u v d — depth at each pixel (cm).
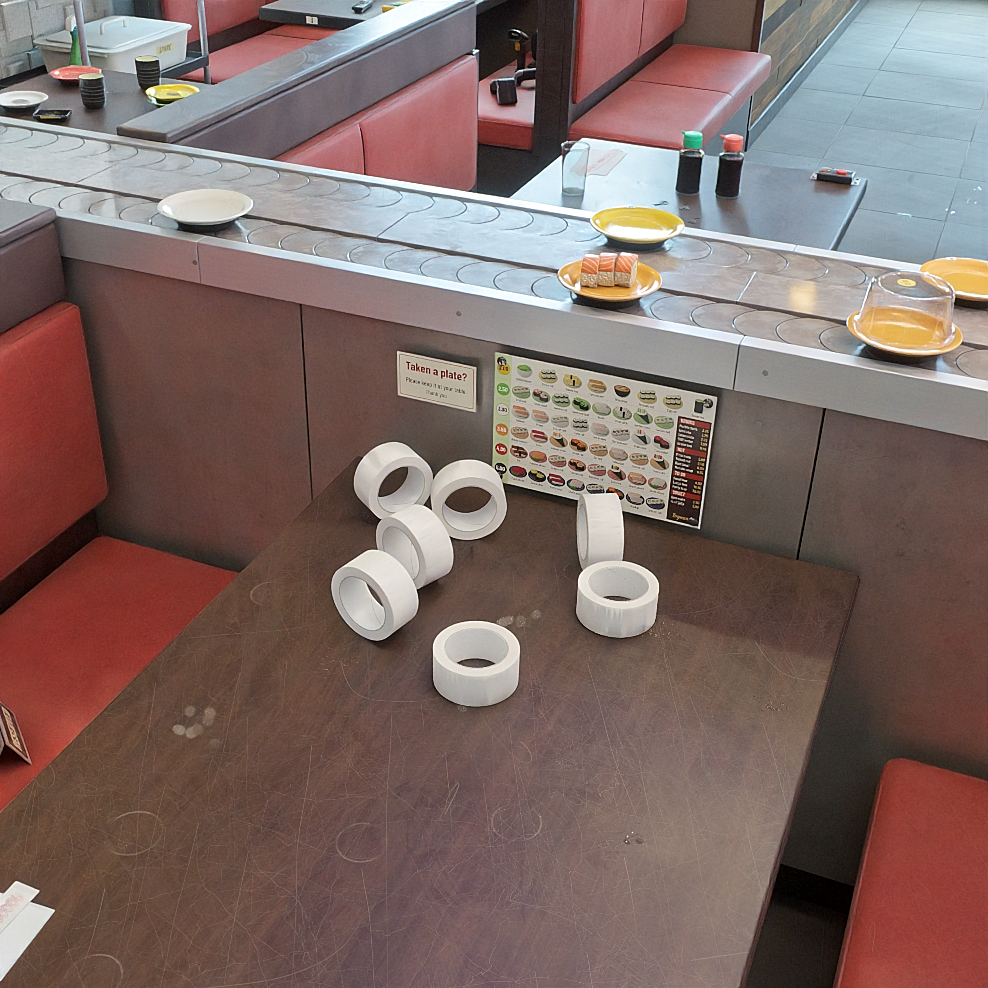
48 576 225.4
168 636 210.8
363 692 157.9
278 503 220.5
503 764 147.9
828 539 182.6
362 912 129.6
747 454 181.0
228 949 125.5
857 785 202.3
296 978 122.8
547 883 133.3
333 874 133.7
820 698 159.0
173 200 207.3
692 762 148.9
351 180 225.3
